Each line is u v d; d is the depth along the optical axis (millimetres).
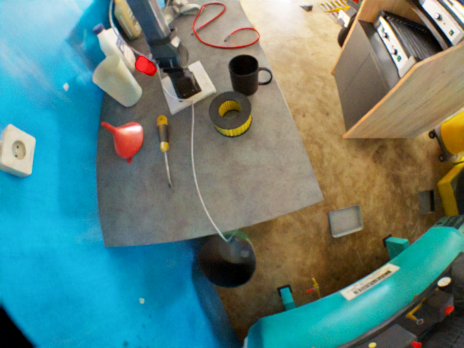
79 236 255
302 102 1554
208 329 558
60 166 271
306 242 1109
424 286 440
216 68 568
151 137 467
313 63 1748
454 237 564
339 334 406
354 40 1164
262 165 448
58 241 182
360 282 678
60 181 258
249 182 430
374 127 1220
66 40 310
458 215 910
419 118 1053
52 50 254
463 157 1344
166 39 334
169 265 613
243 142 470
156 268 516
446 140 1232
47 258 127
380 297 507
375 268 996
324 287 961
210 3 737
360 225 1131
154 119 490
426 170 1316
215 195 414
